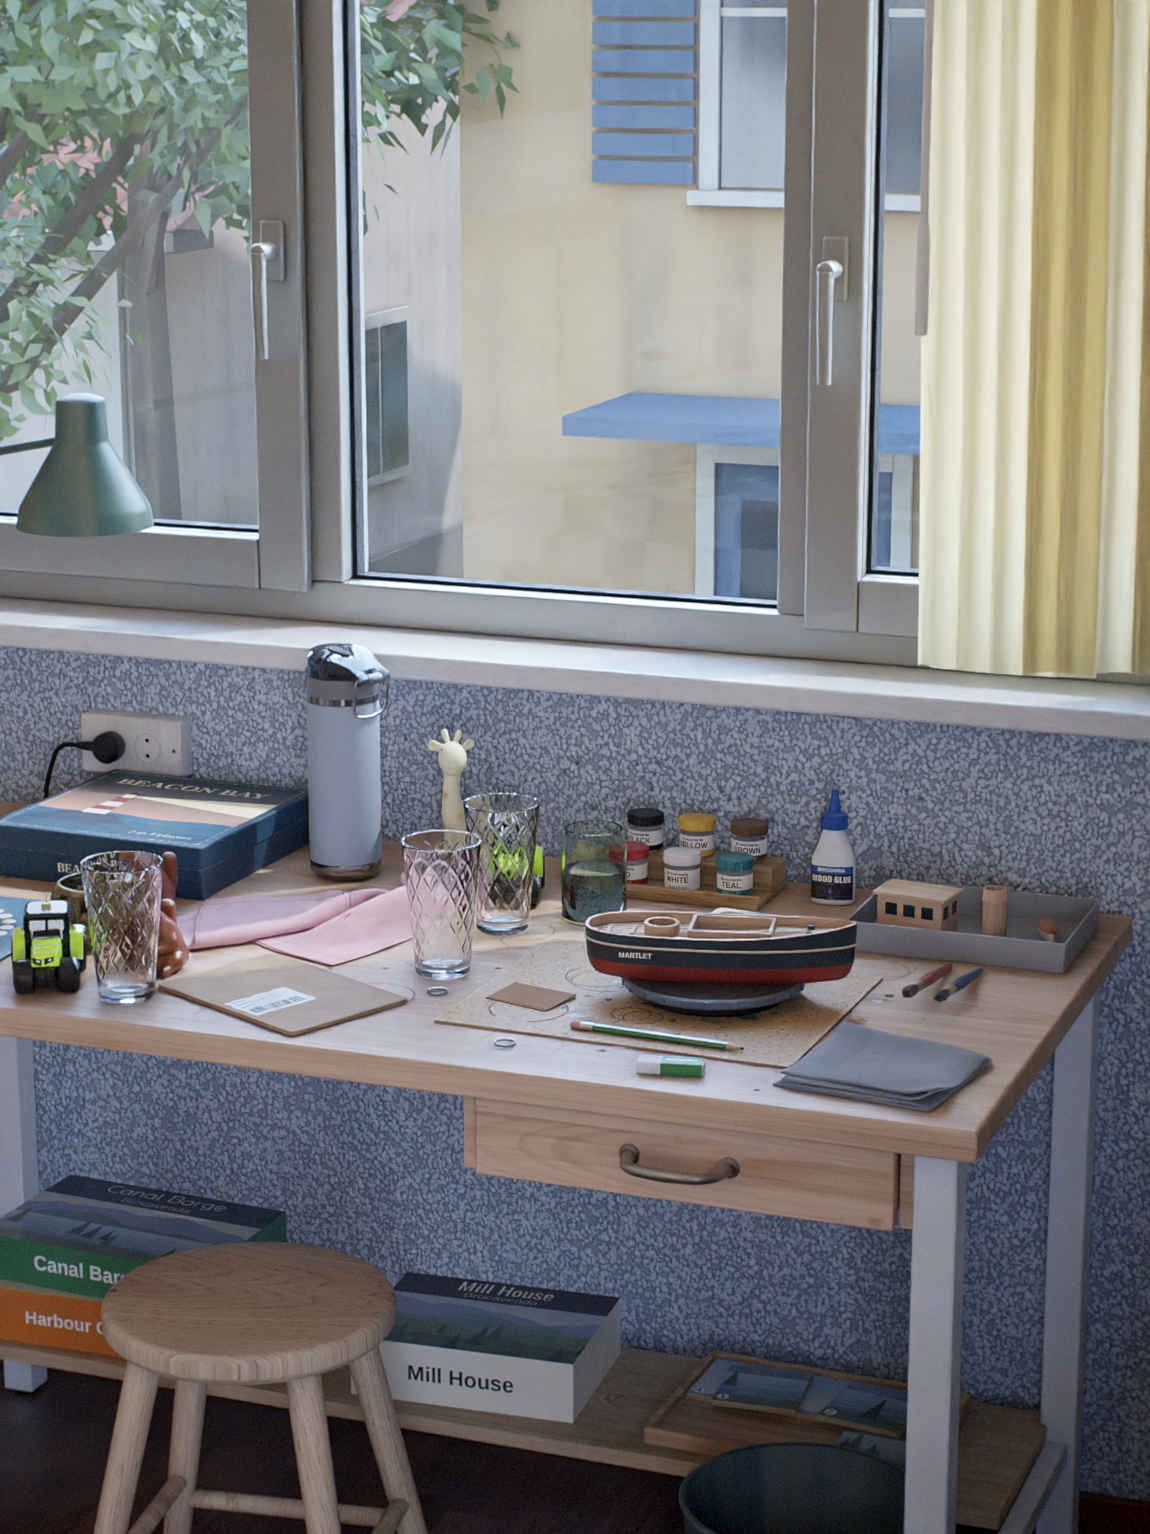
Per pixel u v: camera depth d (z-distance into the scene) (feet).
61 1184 12.576
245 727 12.238
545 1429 11.335
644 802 11.711
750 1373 11.621
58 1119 12.969
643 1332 12.225
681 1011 9.964
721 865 11.169
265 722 12.200
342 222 11.946
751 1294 12.022
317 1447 10.000
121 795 11.921
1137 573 10.616
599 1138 9.524
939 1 10.462
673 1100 9.315
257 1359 9.868
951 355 10.784
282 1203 12.677
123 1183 12.586
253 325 11.866
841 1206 9.290
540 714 11.777
